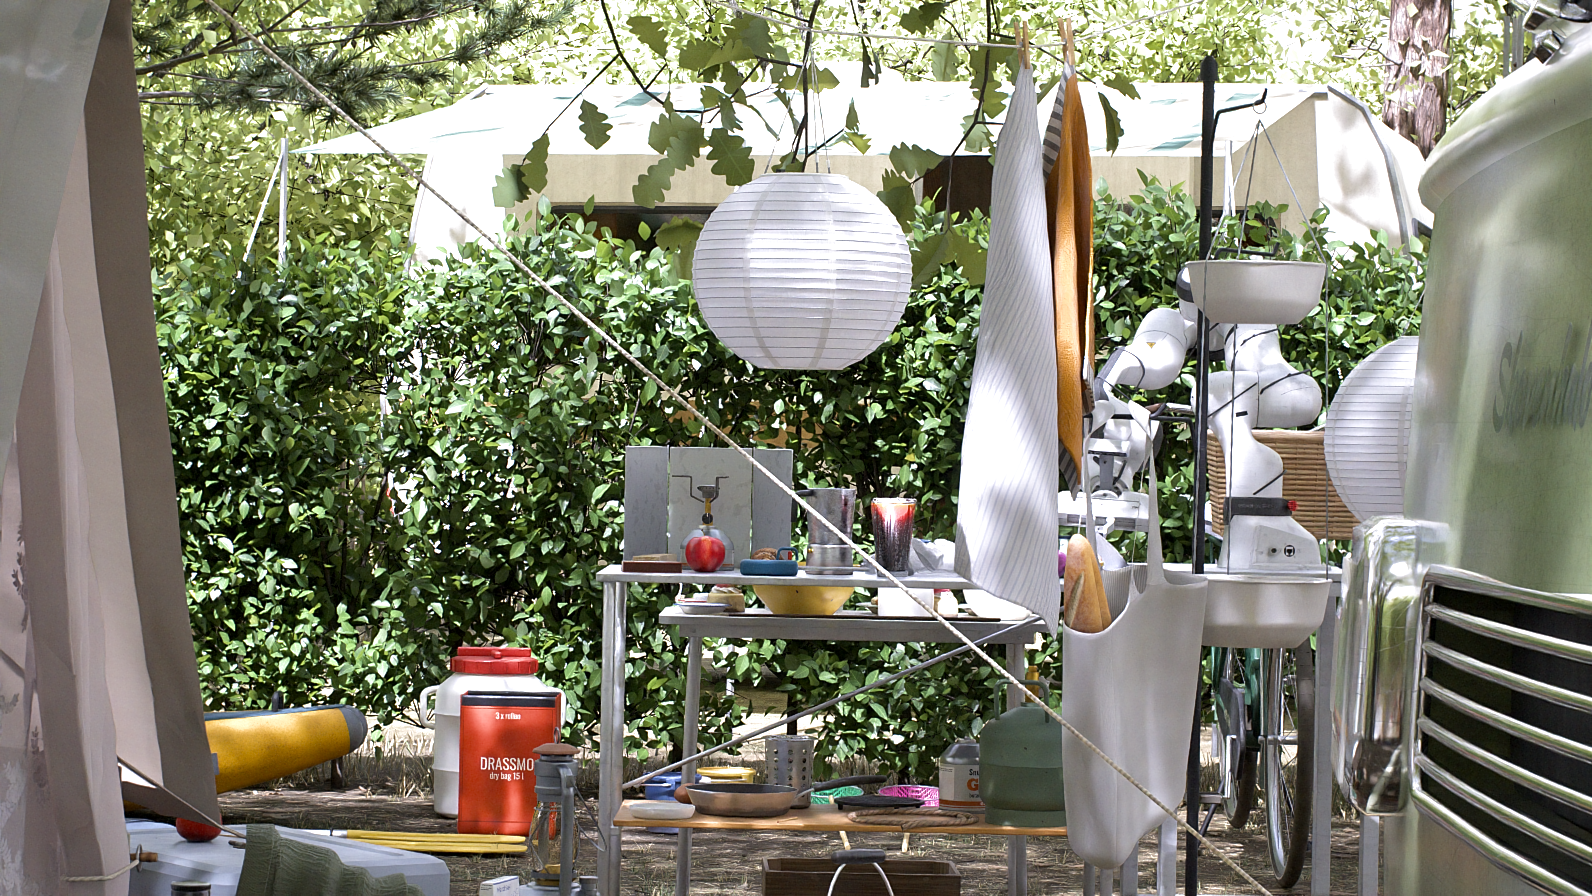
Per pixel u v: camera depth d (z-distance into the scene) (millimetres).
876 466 11412
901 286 5288
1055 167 5821
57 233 4656
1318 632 8010
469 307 11311
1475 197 2084
